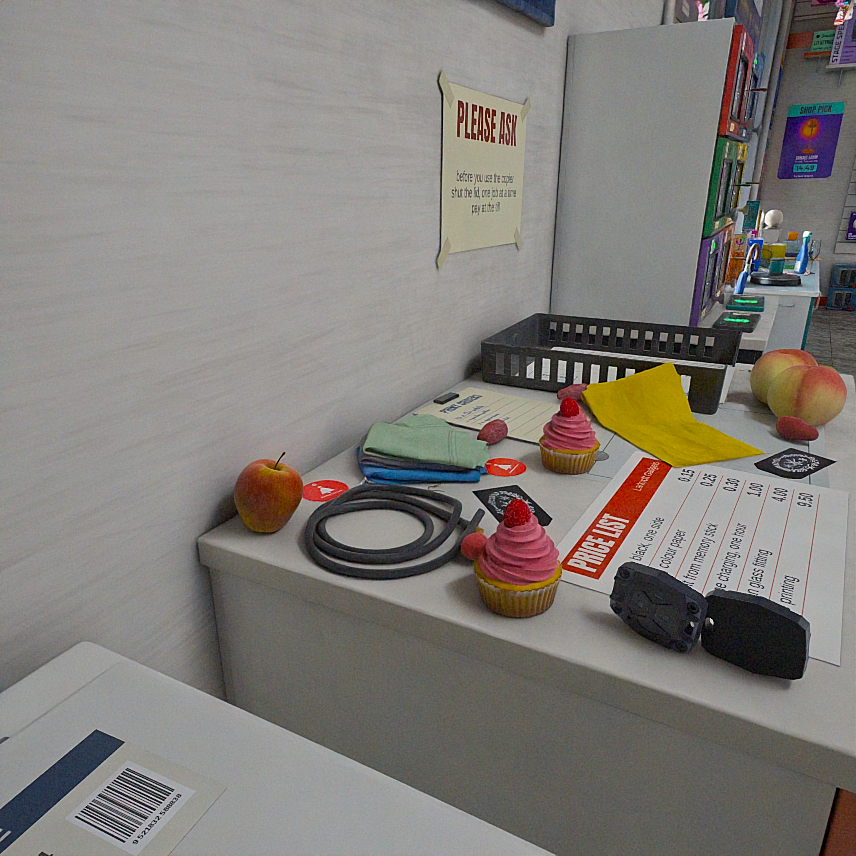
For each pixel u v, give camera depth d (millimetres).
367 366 808
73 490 488
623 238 1277
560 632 475
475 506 655
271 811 305
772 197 6306
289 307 664
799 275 4484
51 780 322
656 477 713
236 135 568
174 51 503
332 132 678
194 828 298
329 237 701
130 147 484
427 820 300
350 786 316
